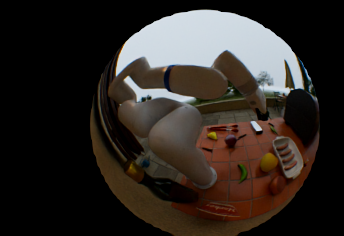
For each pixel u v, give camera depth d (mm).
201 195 182
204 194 185
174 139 89
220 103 3026
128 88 118
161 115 160
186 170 128
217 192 184
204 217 83
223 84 118
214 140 478
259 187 136
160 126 91
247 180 189
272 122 437
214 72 105
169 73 110
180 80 113
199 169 149
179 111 141
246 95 179
